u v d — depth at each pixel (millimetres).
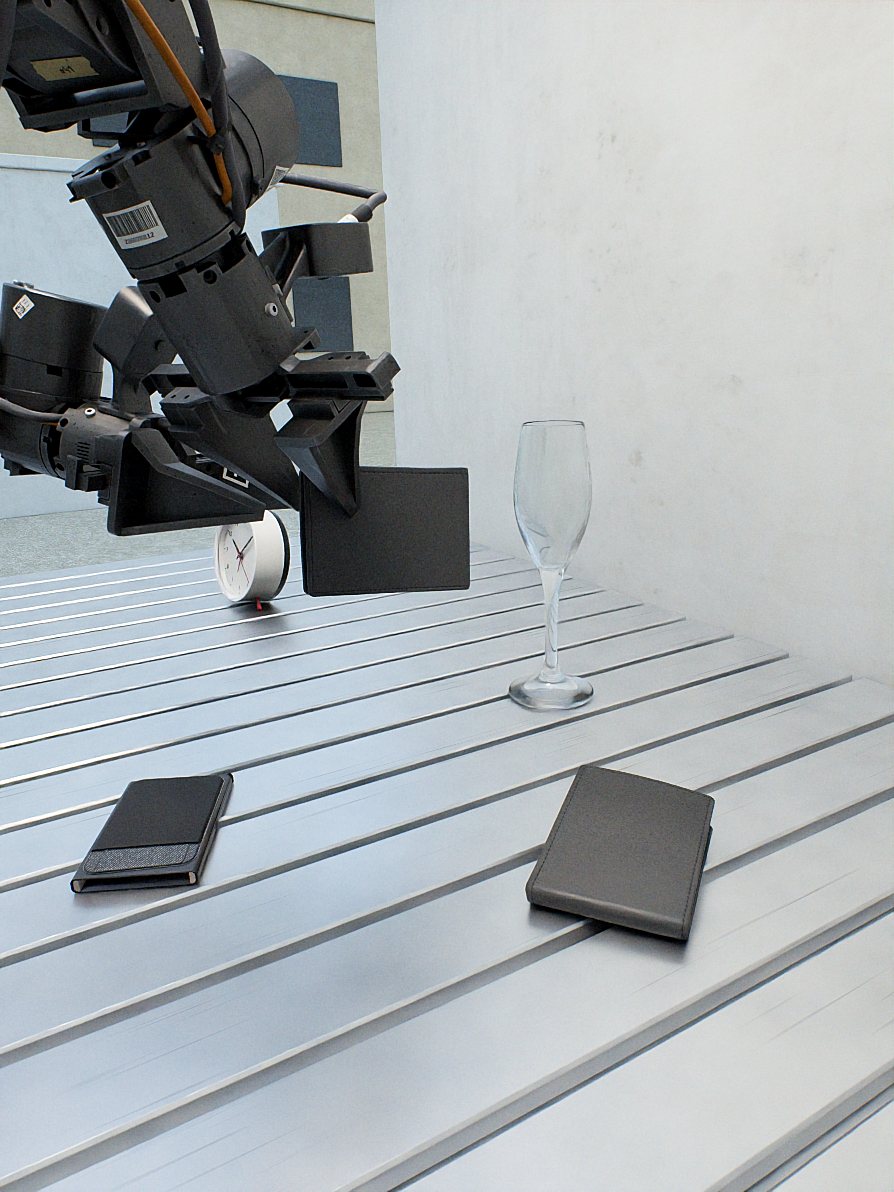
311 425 394
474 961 356
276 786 506
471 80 1036
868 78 606
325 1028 323
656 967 349
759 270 715
